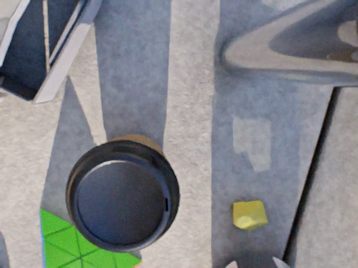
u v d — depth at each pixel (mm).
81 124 341
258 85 340
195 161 346
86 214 242
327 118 354
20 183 346
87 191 240
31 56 333
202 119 342
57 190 347
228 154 346
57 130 341
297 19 132
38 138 341
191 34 333
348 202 354
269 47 167
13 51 332
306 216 355
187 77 338
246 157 347
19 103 338
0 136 341
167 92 339
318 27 111
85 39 332
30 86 336
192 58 336
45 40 332
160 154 249
